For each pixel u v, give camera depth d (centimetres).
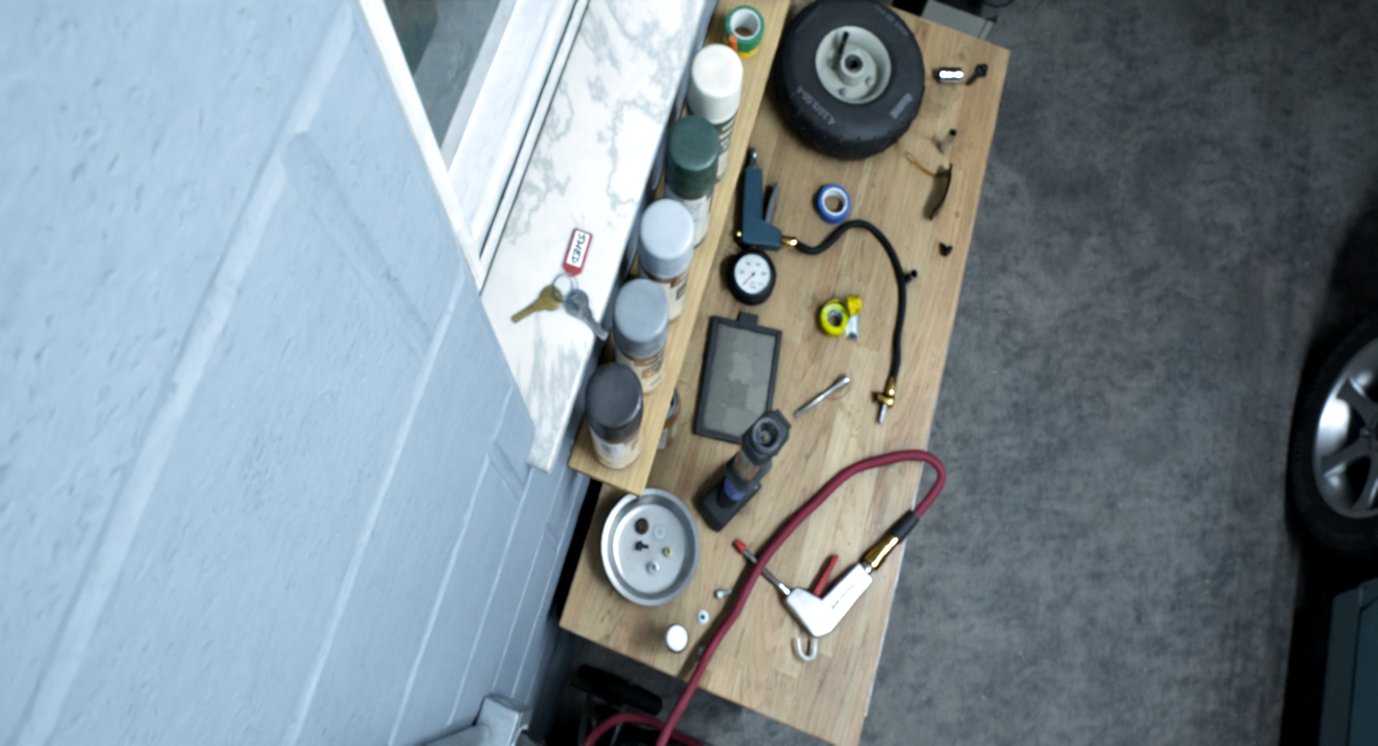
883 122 140.9
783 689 126.7
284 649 38.1
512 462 75.5
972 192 146.4
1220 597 220.7
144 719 28.1
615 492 134.0
